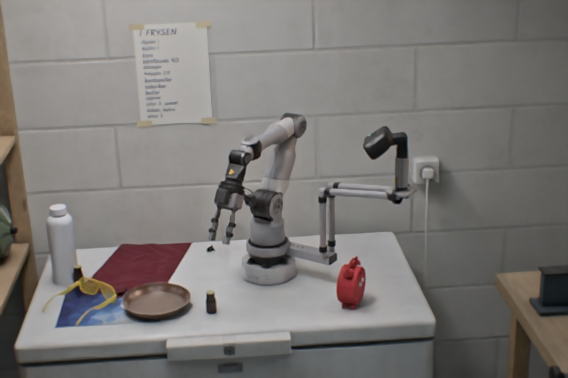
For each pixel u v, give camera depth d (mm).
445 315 3044
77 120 2719
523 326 2250
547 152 2867
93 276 2551
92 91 2692
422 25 2697
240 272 2582
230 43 2673
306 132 2785
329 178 2843
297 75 2721
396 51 2718
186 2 2622
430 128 2810
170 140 2762
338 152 2815
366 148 2170
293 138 2509
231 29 2659
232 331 2274
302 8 2653
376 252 2682
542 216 2943
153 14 2627
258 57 2693
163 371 2295
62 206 2493
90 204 2814
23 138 2726
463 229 2938
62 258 2508
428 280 2993
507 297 2366
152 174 2795
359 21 2679
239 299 2429
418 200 2891
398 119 2793
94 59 2659
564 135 2852
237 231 2882
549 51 2753
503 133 2834
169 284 2465
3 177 2763
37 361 2256
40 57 2646
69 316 2365
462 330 3069
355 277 2324
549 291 2241
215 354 2243
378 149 2163
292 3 2646
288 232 2896
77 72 2669
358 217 2896
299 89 2737
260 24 2660
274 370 2318
